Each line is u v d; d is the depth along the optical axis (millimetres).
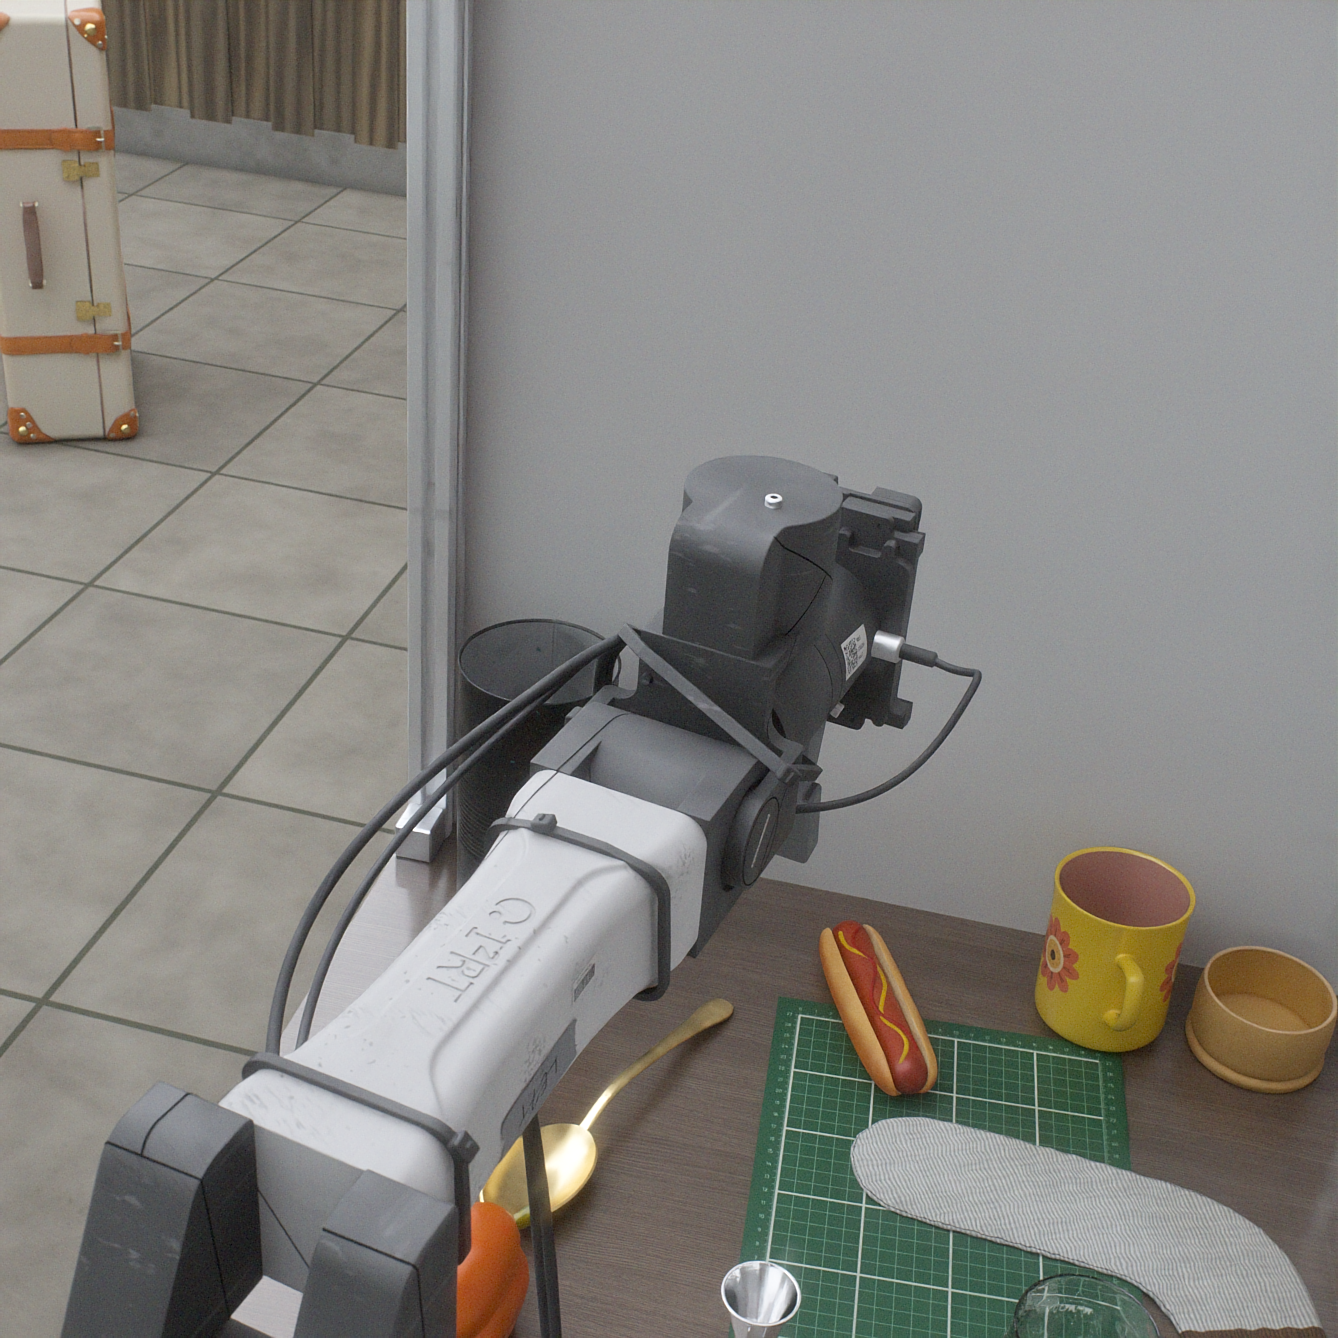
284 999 598
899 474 1140
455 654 1267
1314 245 1017
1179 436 1087
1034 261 1057
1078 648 1169
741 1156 1087
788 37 1028
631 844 589
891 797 1256
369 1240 445
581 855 582
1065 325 1071
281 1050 1133
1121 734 1192
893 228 1066
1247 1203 1085
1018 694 1195
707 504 652
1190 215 1025
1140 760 1198
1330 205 1005
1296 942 1238
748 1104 1123
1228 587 1126
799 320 1106
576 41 1056
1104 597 1148
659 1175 1070
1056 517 1130
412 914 1251
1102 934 1138
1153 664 1163
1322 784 1177
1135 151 1015
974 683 747
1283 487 1088
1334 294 1028
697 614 651
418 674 1259
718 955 1239
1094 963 1150
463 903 561
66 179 3215
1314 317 1036
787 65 1035
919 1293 1008
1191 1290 1024
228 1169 471
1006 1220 1053
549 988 538
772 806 645
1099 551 1134
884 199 1059
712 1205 1054
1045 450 1111
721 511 648
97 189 3247
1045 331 1075
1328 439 1068
